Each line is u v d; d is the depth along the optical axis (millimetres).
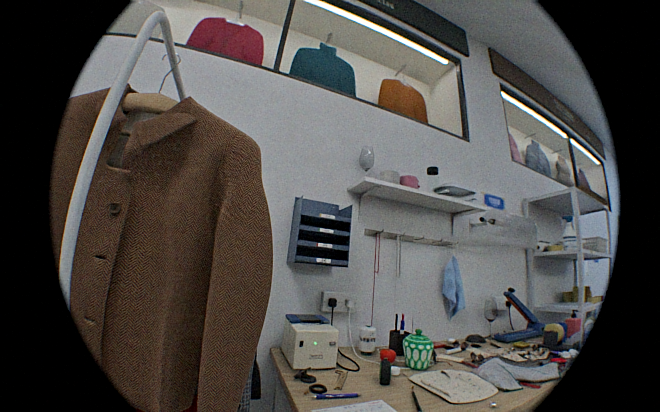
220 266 410
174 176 442
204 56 1164
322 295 1134
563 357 905
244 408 564
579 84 2356
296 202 1143
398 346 1039
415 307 1324
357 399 635
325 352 838
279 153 1212
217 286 401
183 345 396
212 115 485
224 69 1191
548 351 962
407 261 1363
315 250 1178
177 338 379
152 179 427
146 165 423
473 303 1487
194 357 410
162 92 1057
